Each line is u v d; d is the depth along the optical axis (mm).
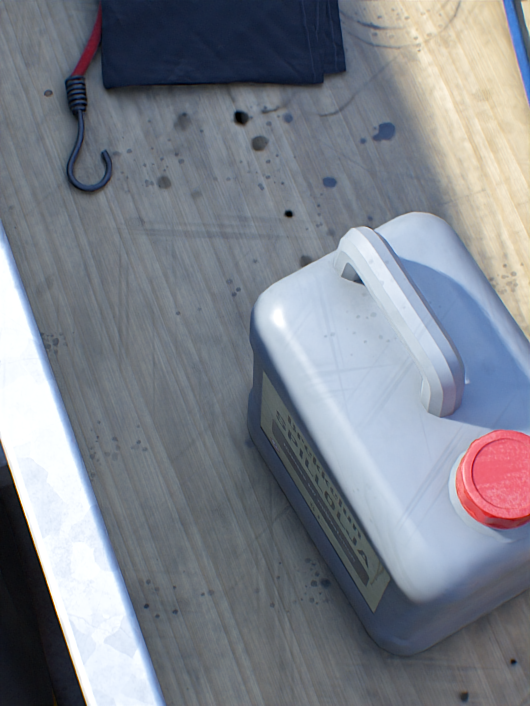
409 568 779
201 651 969
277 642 971
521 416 796
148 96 1093
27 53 1103
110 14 1096
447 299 817
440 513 779
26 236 1058
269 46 1102
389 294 770
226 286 1048
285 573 986
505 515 751
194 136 1084
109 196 1068
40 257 1053
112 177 1073
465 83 1100
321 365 804
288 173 1076
